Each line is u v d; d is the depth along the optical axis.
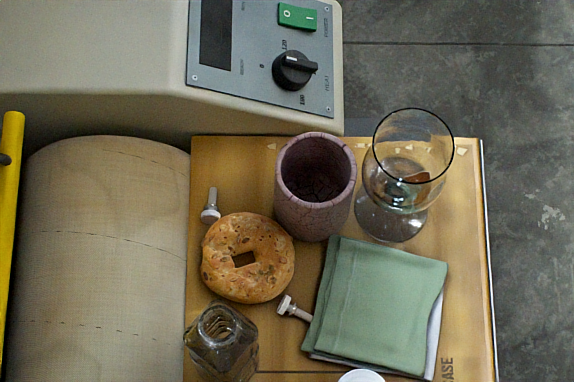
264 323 0.947
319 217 0.898
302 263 0.968
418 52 2.084
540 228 1.961
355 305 0.939
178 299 0.948
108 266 0.922
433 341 0.938
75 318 0.905
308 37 1.017
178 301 0.947
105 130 1.004
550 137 2.027
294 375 0.931
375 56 2.079
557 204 1.979
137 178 0.957
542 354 1.878
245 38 0.977
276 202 0.932
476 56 2.084
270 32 0.995
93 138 0.971
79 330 0.901
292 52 0.979
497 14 2.119
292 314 0.937
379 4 2.120
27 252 0.955
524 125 2.034
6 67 0.925
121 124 0.989
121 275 0.922
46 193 0.960
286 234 0.953
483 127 2.031
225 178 0.995
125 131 1.006
